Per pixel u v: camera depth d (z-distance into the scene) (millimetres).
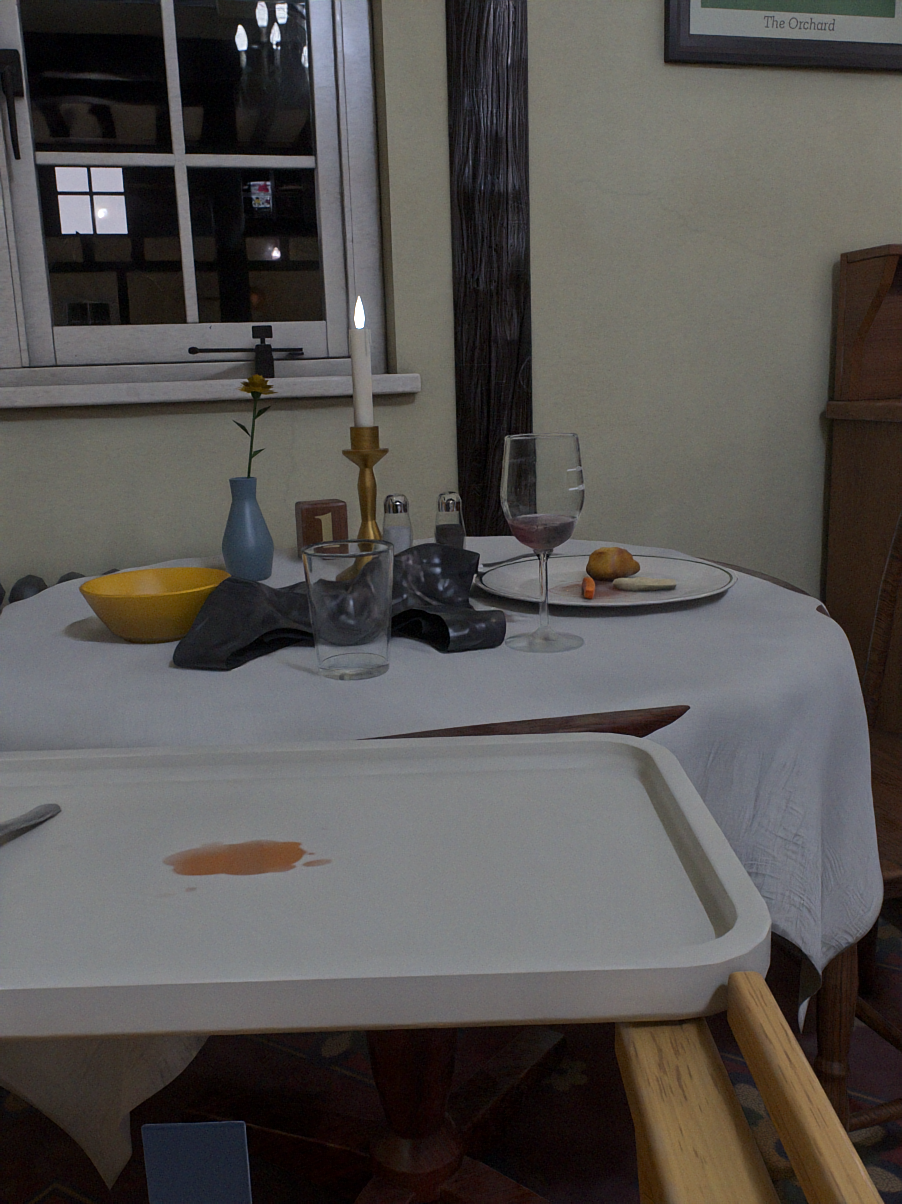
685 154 1727
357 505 1706
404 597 1022
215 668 853
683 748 716
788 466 1885
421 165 1627
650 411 1799
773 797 781
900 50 1764
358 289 1708
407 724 694
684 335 1788
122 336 1652
